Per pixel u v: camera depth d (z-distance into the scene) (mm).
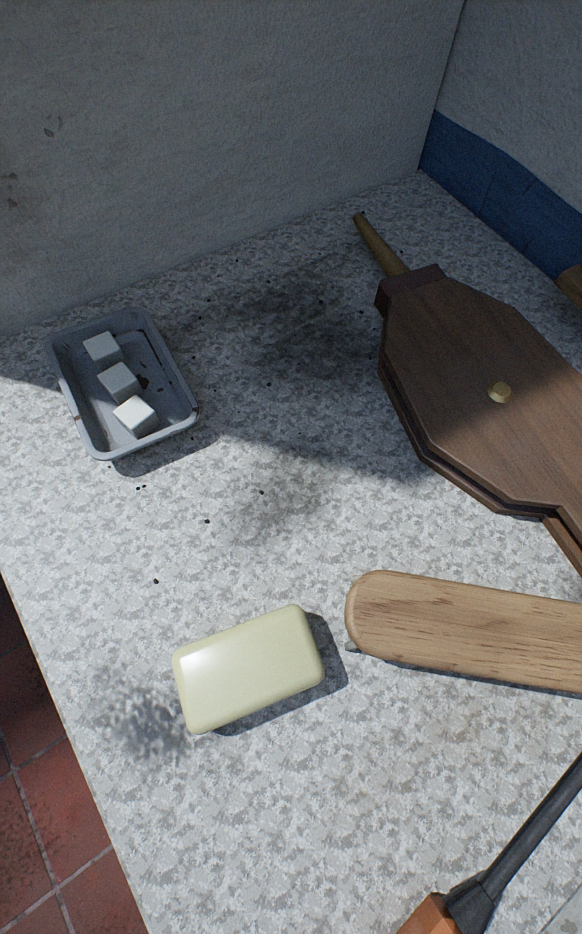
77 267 393
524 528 350
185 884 248
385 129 468
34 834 874
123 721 279
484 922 225
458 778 276
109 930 821
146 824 258
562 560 341
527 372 373
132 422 340
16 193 322
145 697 285
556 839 266
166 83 322
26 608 303
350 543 336
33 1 253
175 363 367
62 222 356
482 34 413
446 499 356
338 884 251
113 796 262
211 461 358
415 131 495
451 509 353
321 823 263
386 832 263
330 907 247
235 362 402
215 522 337
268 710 286
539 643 275
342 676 297
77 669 290
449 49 436
